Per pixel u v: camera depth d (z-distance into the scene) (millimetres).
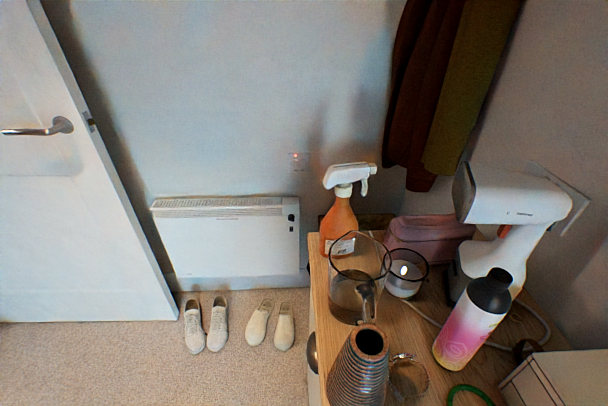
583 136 483
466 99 694
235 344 1329
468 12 643
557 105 529
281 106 1003
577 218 497
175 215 1162
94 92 937
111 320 1394
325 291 570
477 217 407
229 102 984
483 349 480
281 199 1205
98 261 1142
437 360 454
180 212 1149
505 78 655
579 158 491
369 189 1243
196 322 1344
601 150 456
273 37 873
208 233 1220
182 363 1256
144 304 1321
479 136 752
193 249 1272
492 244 494
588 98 474
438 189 973
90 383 1185
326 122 1049
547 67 548
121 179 1139
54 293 1255
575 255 502
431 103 810
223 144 1076
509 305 348
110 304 1315
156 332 1367
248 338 1312
